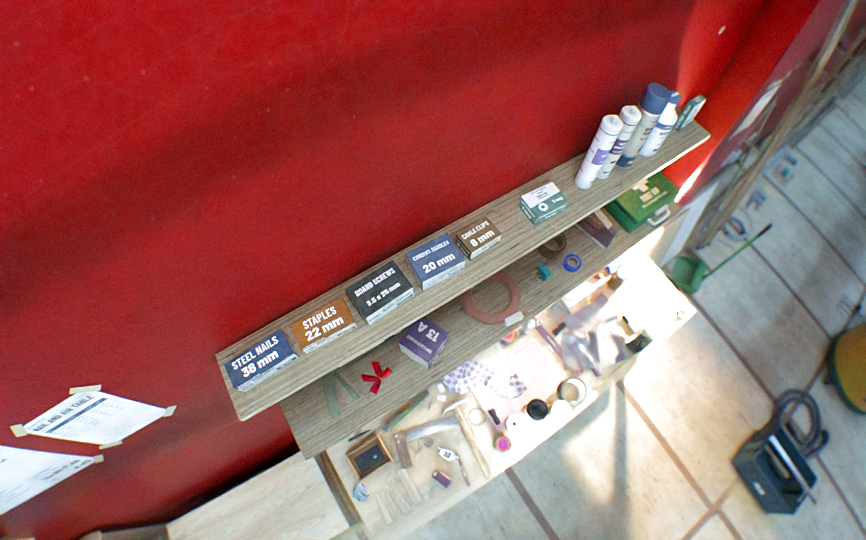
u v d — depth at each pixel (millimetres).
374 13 404
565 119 838
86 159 332
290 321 814
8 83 231
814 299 2524
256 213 547
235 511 1563
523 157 871
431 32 468
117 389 660
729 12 846
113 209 396
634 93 924
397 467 1396
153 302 553
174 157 400
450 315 1156
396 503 1329
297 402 1037
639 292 1723
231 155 446
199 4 294
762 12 928
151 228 451
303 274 743
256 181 502
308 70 418
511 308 1137
